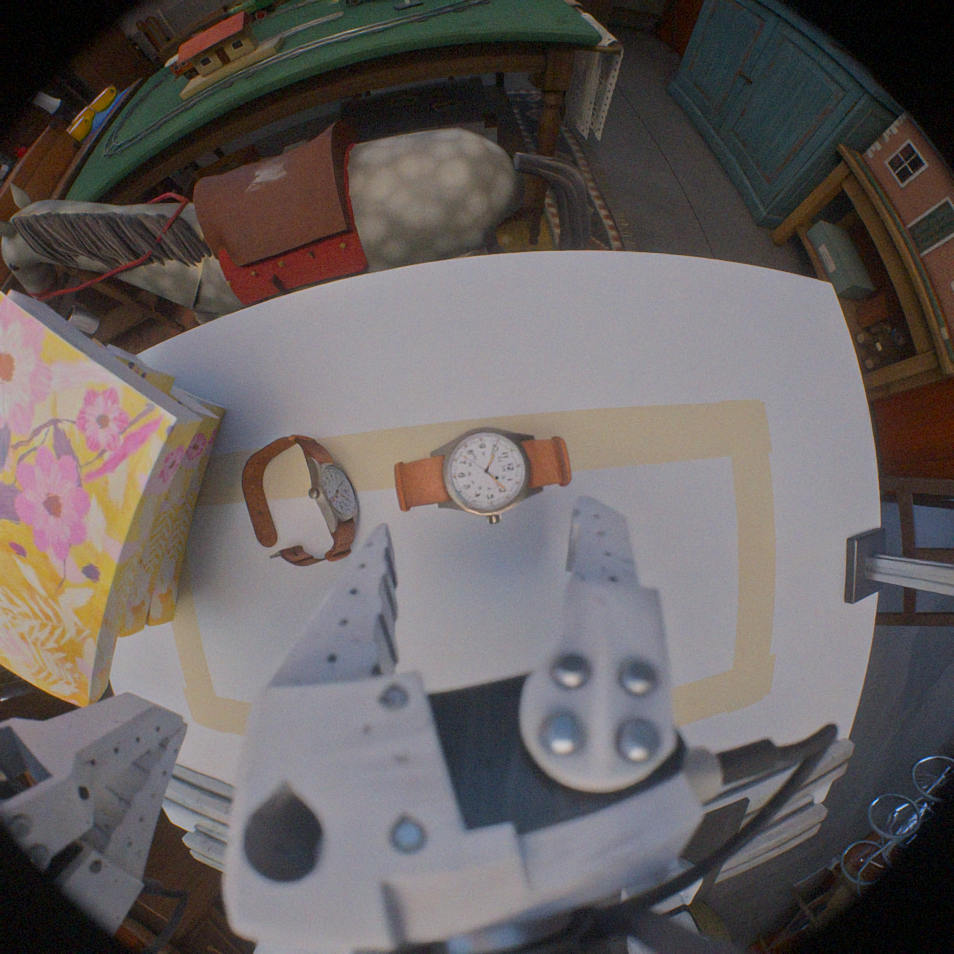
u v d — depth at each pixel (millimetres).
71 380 86
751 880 734
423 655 214
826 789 165
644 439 210
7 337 61
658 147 999
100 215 228
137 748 61
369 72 377
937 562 105
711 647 197
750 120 680
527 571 212
